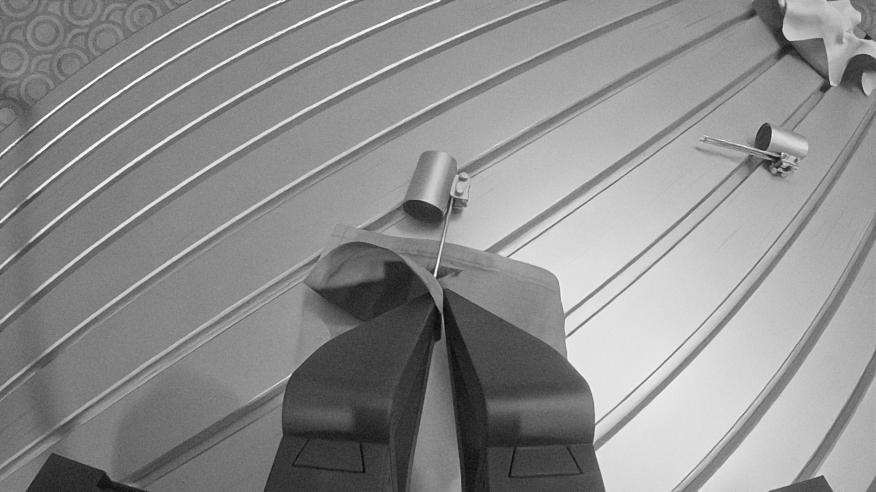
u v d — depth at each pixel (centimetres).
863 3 31.9
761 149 25.4
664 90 28.2
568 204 25.6
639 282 21.9
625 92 28.1
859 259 22.2
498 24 32.7
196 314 22.2
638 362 20.1
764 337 20.0
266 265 23.4
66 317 22.3
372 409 6.8
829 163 25.1
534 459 6.6
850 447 16.5
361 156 27.9
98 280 23.4
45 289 23.8
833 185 24.2
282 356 21.1
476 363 8.2
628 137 26.3
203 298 22.6
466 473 9.5
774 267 21.8
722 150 25.7
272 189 25.7
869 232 23.6
